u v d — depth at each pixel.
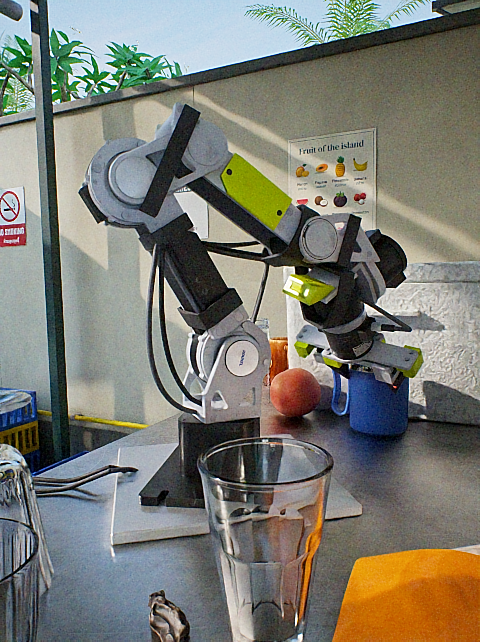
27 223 2.791
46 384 2.842
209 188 0.509
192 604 0.343
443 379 0.751
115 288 2.561
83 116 2.549
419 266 0.749
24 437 2.694
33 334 2.850
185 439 0.513
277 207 0.516
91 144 2.543
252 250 2.207
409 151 1.887
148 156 0.466
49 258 2.512
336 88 1.984
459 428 0.730
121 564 0.393
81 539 0.433
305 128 2.053
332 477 0.531
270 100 2.107
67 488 0.526
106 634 0.315
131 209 0.464
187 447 0.513
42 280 2.781
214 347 0.507
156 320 2.468
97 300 2.621
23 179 2.773
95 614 0.335
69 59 3.969
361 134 1.955
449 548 0.408
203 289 0.494
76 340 2.711
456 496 0.505
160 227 0.476
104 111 2.489
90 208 0.475
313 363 0.839
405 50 1.861
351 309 0.571
